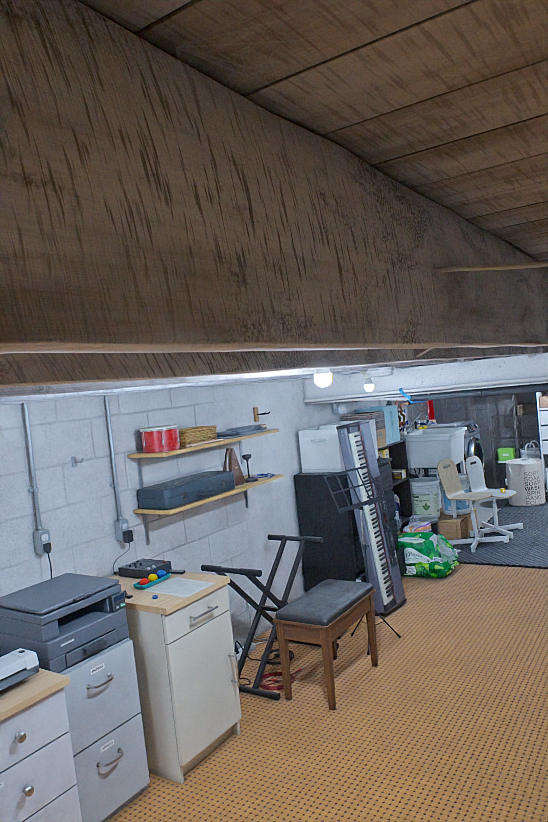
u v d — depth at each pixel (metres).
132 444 3.395
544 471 7.544
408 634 4.006
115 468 3.244
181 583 2.954
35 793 2.063
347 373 4.638
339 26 0.475
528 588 4.582
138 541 3.385
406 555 5.128
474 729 2.862
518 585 4.667
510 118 0.690
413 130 0.700
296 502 4.747
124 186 0.429
